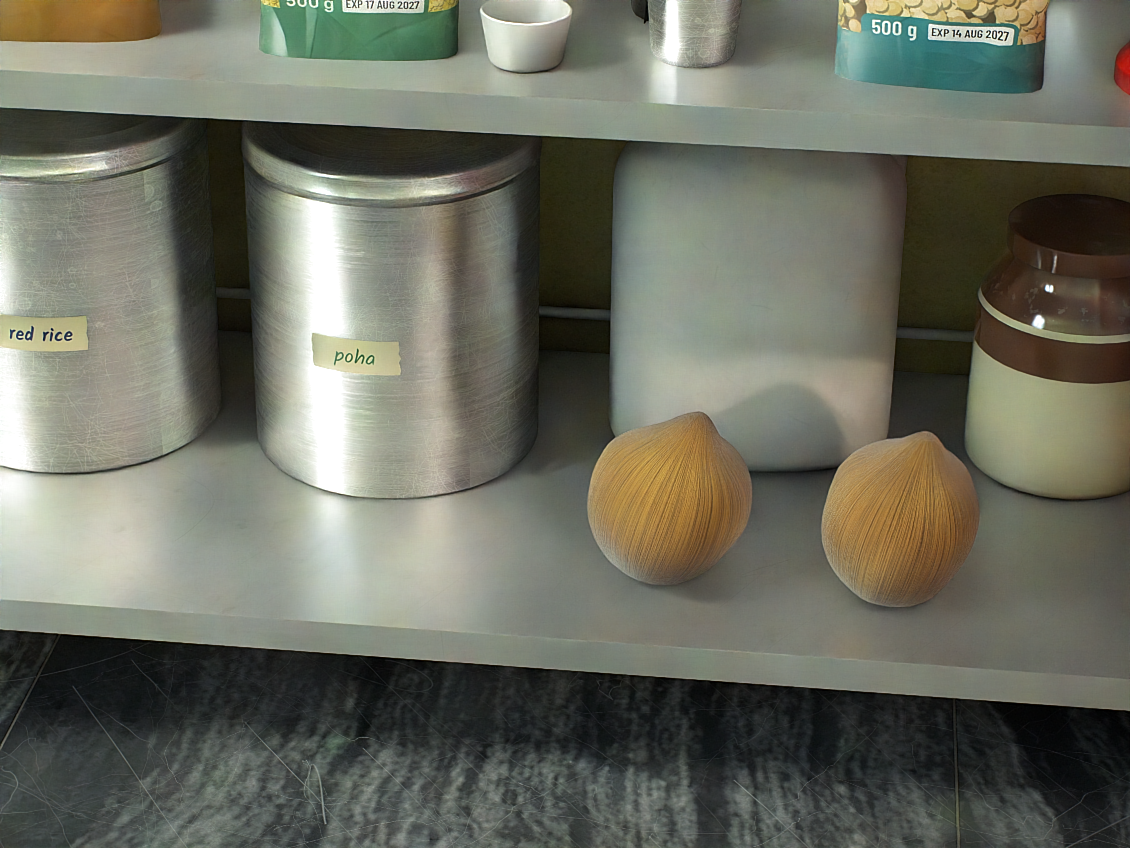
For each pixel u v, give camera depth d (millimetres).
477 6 1520
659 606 1585
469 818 1594
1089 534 1666
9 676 1725
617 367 1732
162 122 1659
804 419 1708
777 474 1731
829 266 1658
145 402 1714
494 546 1645
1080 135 1368
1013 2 1378
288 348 1669
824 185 1639
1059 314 1648
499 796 1614
